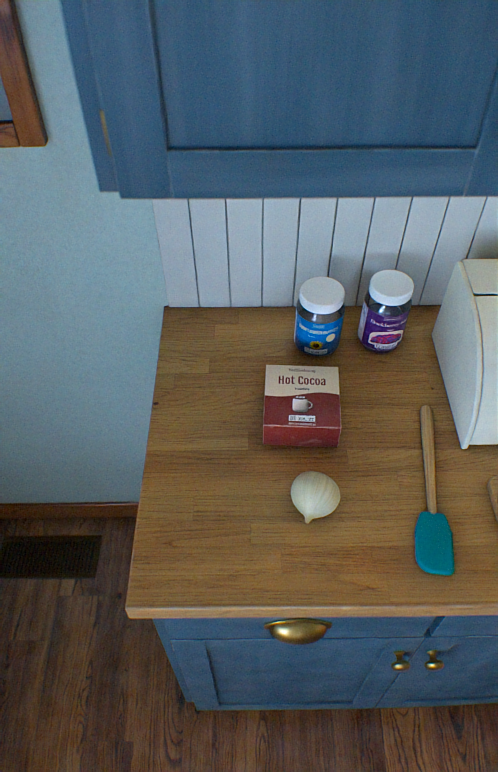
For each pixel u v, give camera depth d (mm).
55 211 1058
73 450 1649
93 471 1735
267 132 619
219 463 993
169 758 1514
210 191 662
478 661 1196
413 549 901
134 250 1123
